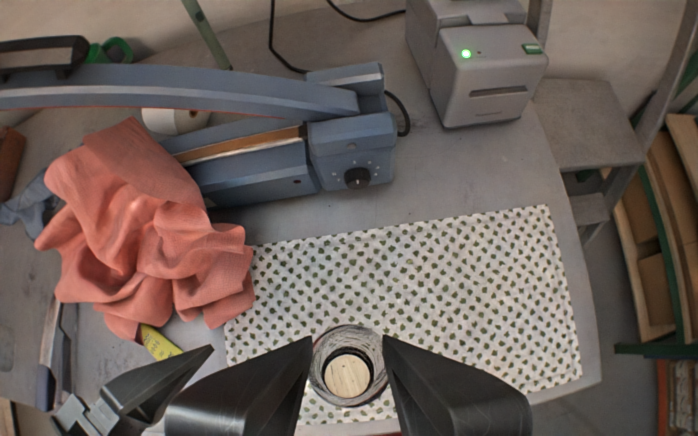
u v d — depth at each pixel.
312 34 0.461
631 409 0.968
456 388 0.075
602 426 0.976
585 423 0.995
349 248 0.365
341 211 0.380
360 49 0.441
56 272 0.411
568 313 0.317
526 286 0.332
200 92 0.229
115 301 0.337
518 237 0.347
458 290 0.341
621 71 0.642
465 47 0.284
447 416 0.065
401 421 0.106
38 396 0.301
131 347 0.366
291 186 0.350
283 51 0.457
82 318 0.385
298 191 0.364
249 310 0.360
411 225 0.364
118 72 0.202
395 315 0.342
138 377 0.167
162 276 0.306
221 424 0.062
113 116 0.475
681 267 0.700
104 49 0.421
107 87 0.197
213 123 0.436
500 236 0.349
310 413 0.325
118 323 0.341
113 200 0.304
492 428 0.061
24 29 0.347
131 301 0.321
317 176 0.348
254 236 0.384
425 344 0.331
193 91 0.226
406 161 0.387
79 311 0.389
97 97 0.199
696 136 0.644
